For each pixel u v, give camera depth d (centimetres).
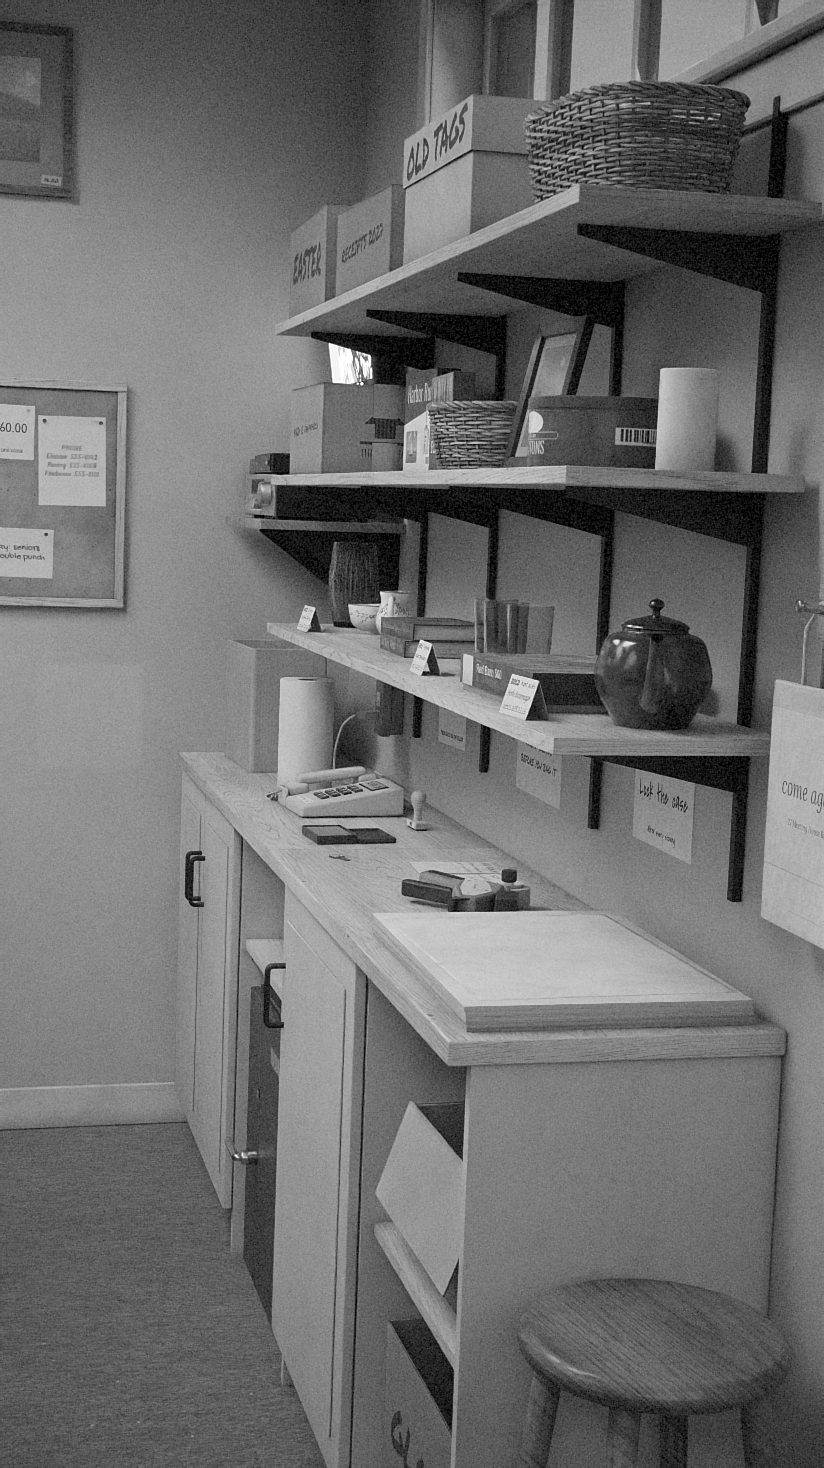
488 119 259.2
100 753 454.0
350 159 451.2
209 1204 415.1
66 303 440.0
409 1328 271.8
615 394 284.0
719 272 230.6
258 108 444.9
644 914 273.1
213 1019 398.4
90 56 434.8
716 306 250.0
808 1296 222.1
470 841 347.3
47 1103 459.8
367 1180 273.6
